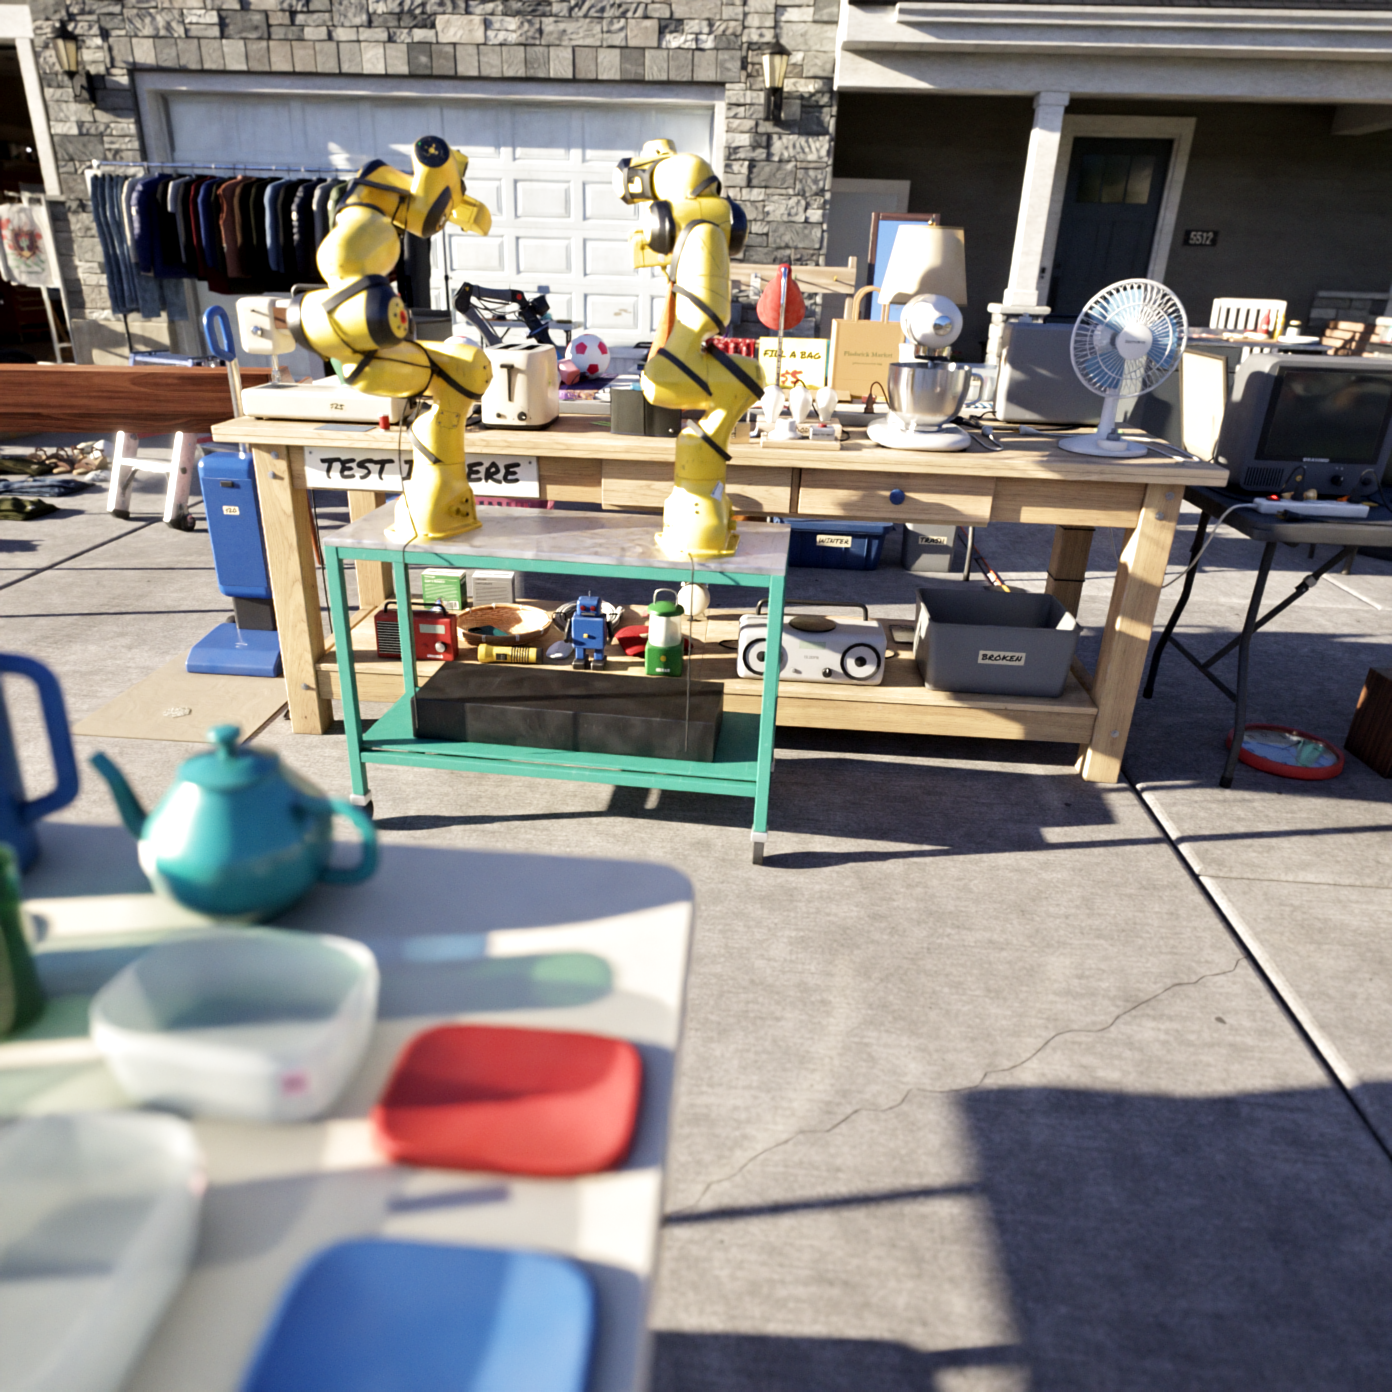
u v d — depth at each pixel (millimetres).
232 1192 621
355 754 2328
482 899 909
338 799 837
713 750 2282
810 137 8278
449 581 3176
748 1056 1759
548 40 8143
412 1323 538
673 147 2405
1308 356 2577
